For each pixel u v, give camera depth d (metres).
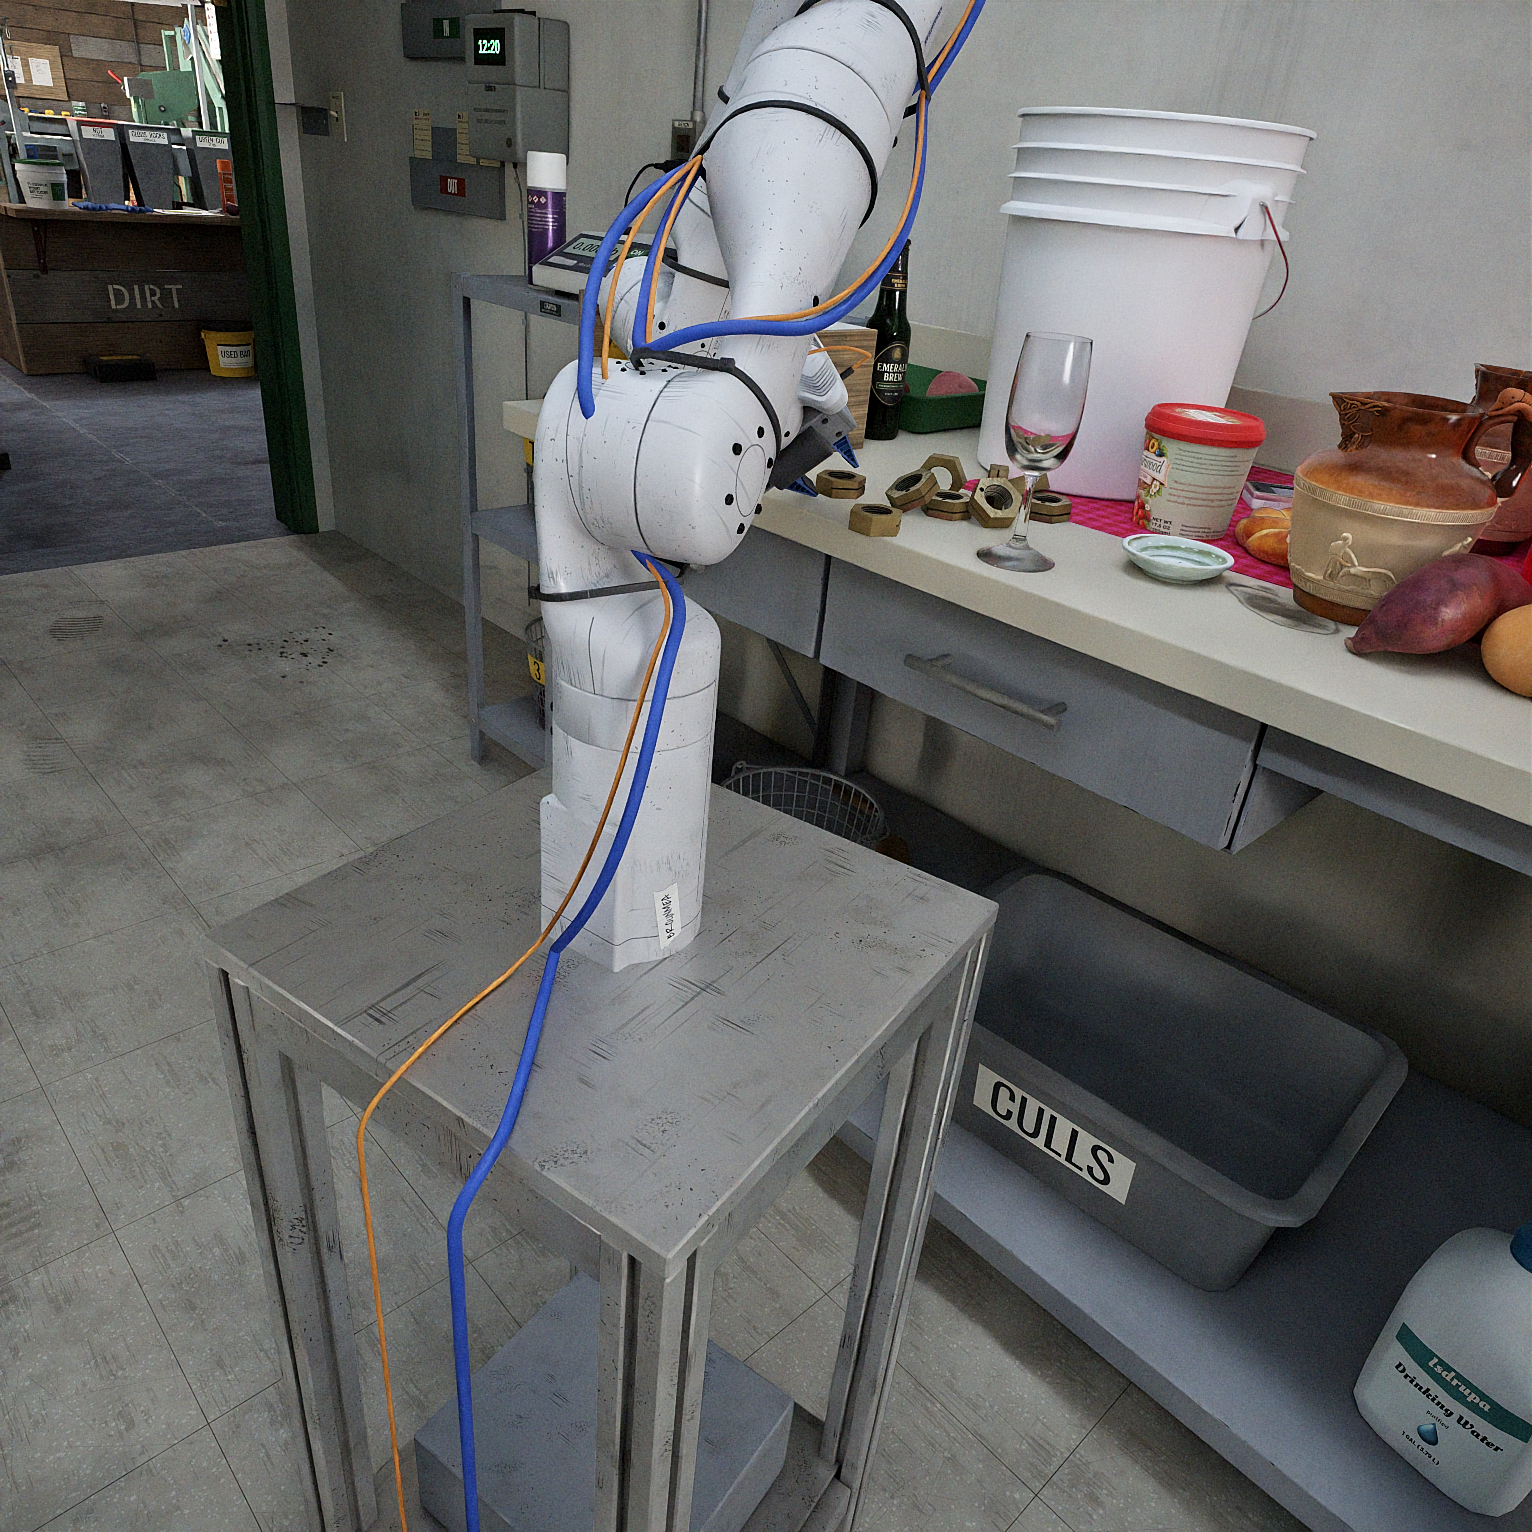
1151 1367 1.121
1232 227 1.090
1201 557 1.020
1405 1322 1.025
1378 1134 1.432
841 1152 1.550
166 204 8.527
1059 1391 1.267
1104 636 0.893
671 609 0.602
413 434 3.202
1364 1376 1.083
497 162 2.555
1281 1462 1.044
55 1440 1.130
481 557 3.107
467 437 2.100
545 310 1.819
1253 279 1.153
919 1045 0.792
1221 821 0.906
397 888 0.708
